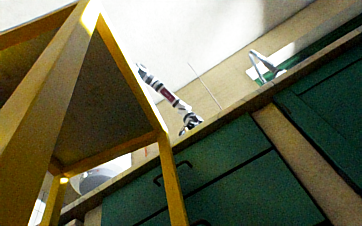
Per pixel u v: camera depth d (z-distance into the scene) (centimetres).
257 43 218.1
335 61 75.7
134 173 88.1
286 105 74.4
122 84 69.8
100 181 157.8
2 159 13.4
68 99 23.3
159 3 192.3
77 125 74.3
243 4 204.9
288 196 56.6
